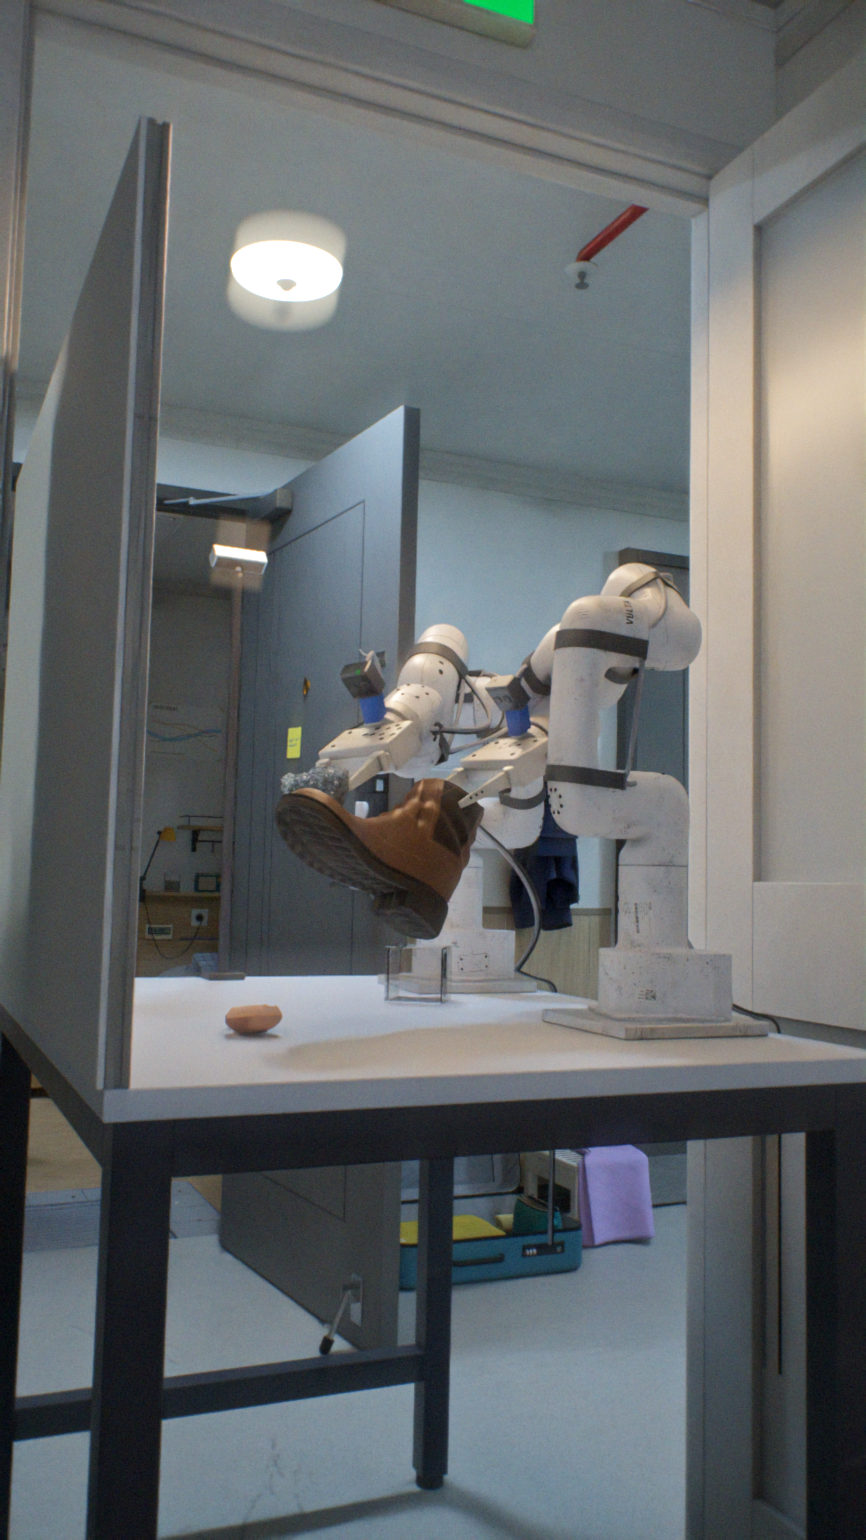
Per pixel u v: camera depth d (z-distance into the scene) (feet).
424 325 10.009
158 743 20.971
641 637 4.707
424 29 5.534
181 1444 7.411
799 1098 4.053
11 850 5.673
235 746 6.810
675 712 13.685
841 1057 4.099
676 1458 7.374
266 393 11.483
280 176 7.935
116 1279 3.174
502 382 11.110
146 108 7.264
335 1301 9.309
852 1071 4.105
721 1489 5.450
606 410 11.708
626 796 4.696
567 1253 10.837
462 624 12.904
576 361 10.630
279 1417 7.813
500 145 5.817
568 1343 9.189
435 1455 6.943
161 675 21.078
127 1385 3.166
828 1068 4.067
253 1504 6.719
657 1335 9.395
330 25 5.301
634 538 13.828
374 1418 7.830
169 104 7.221
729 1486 5.400
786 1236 5.218
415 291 9.437
